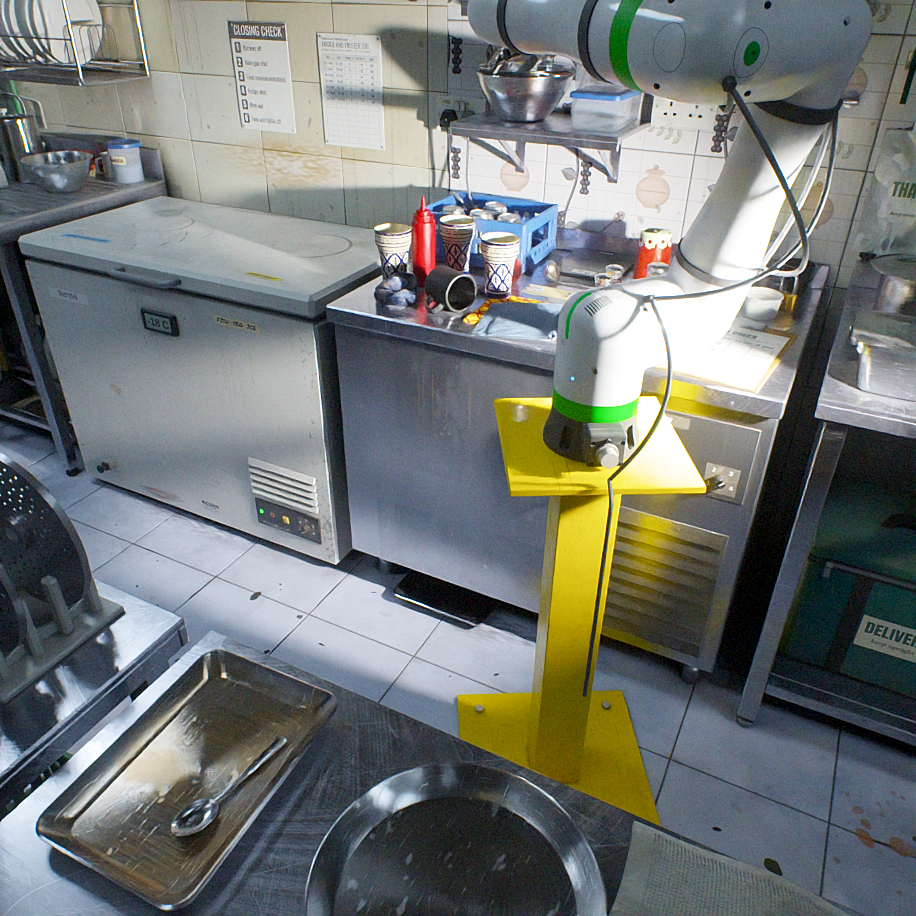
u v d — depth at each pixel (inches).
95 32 98.67
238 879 25.45
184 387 86.00
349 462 78.88
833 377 55.88
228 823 26.99
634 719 72.27
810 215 72.45
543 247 79.87
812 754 69.14
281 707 31.27
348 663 77.91
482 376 66.24
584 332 43.75
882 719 64.66
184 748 29.59
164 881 25.26
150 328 83.24
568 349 45.05
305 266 78.75
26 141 101.82
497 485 71.21
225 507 93.10
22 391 110.70
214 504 93.84
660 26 33.51
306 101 91.40
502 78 69.66
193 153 103.02
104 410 95.22
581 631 56.49
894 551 63.62
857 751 69.44
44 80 94.45
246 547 93.53
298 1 85.97
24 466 108.52
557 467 47.05
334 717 31.01
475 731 70.36
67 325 90.55
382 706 31.50
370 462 77.47
